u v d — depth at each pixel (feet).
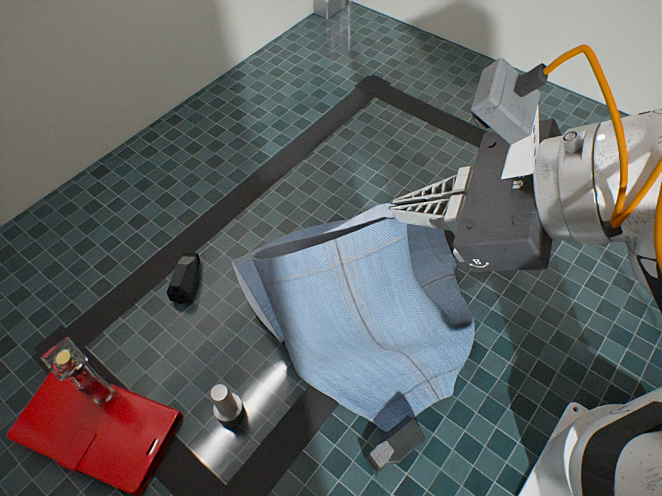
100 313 2.029
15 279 2.133
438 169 2.438
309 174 2.439
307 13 3.208
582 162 0.981
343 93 2.781
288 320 1.583
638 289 2.036
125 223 2.292
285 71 2.905
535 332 1.939
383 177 2.417
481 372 1.853
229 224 2.275
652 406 0.893
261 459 1.697
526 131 0.949
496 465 1.670
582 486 0.852
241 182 2.419
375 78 2.848
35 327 2.001
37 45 2.015
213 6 2.599
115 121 2.490
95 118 2.393
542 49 2.698
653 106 2.522
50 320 2.017
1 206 2.248
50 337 1.973
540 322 1.962
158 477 1.672
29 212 2.343
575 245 2.166
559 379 1.831
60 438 1.699
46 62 2.078
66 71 2.164
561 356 1.881
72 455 1.660
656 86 2.451
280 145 2.558
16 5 1.882
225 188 2.400
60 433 1.709
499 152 1.226
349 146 2.543
